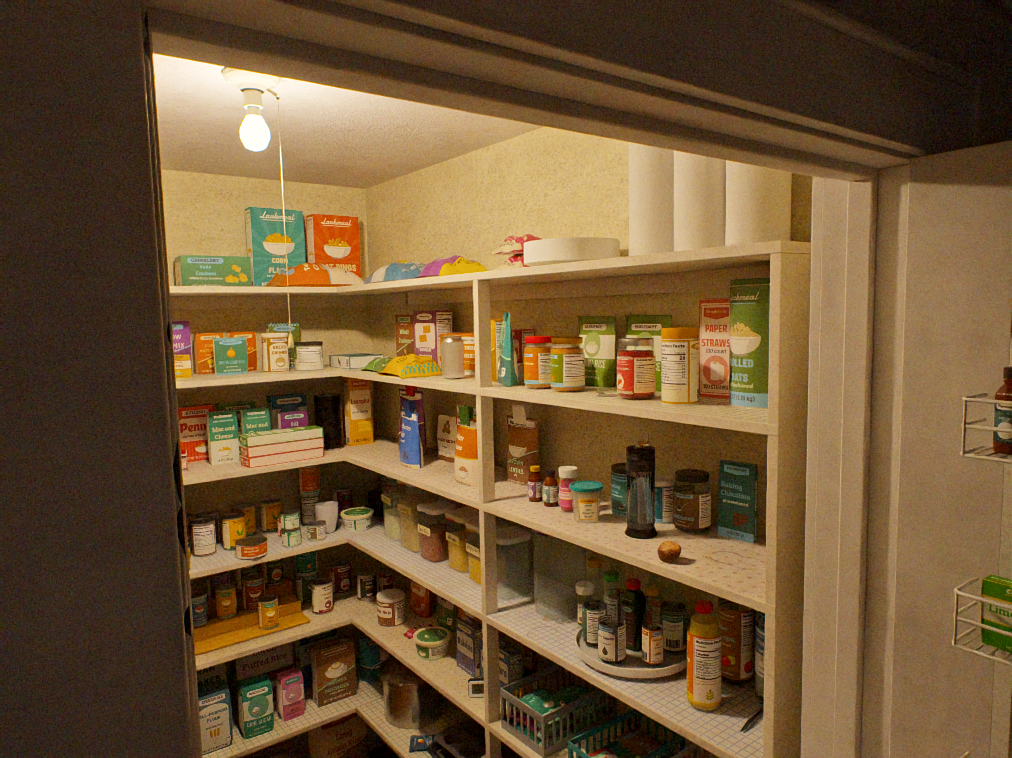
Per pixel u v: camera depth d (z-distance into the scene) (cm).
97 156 32.0
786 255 109.4
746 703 139.4
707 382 147.3
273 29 41.9
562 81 52.6
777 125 67.4
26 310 30.7
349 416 262.4
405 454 223.5
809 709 103.7
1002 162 74.3
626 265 134.1
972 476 79.0
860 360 91.9
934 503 82.5
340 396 257.4
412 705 240.8
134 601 34.1
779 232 127.5
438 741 220.5
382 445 263.5
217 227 249.3
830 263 95.3
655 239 150.1
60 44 30.8
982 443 77.9
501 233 213.2
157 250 34.0
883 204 89.3
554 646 165.0
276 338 240.0
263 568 259.1
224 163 230.6
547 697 179.9
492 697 185.7
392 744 233.7
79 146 31.5
